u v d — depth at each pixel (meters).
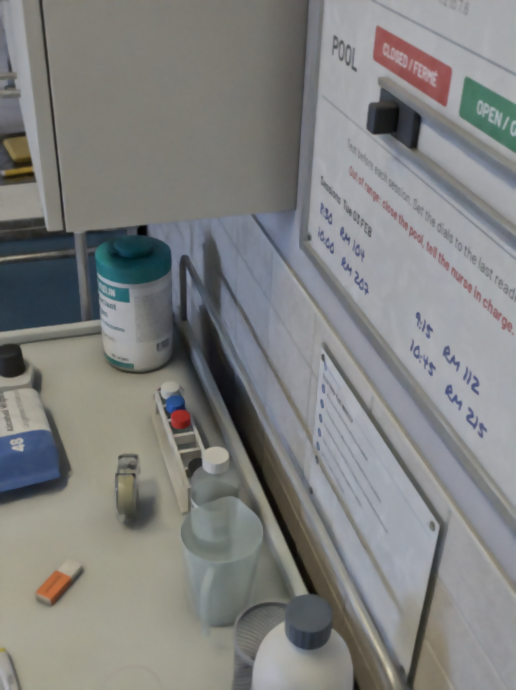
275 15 0.817
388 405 0.767
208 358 1.499
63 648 0.919
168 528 1.073
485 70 0.511
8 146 2.248
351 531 0.885
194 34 0.804
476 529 0.639
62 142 0.823
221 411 1.231
